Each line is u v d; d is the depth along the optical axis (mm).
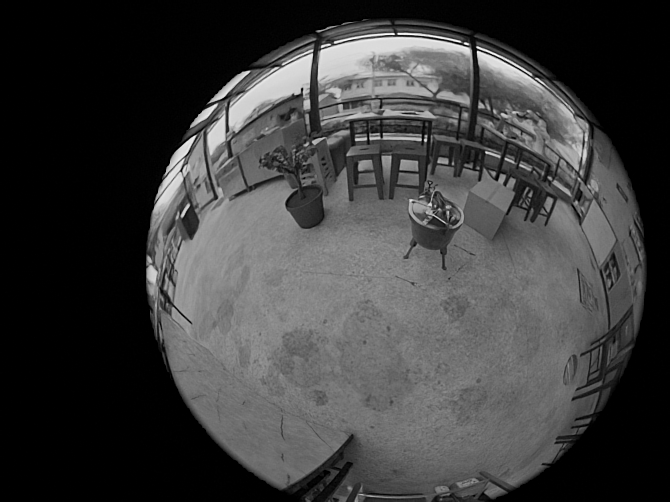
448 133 2779
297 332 896
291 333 888
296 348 842
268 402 557
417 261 1172
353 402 702
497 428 532
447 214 865
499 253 1224
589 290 984
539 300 1000
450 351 864
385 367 822
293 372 758
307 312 969
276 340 851
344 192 1609
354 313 980
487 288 1066
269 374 716
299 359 808
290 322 925
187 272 1055
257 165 1540
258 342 820
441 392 738
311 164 1527
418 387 760
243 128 1063
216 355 637
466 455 435
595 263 1234
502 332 902
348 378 778
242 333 829
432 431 599
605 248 890
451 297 1037
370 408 689
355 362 830
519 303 999
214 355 626
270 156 685
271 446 125
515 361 787
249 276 1087
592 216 1182
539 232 1405
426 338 908
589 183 1133
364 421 639
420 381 779
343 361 829
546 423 356
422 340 902
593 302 888
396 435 591
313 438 366
